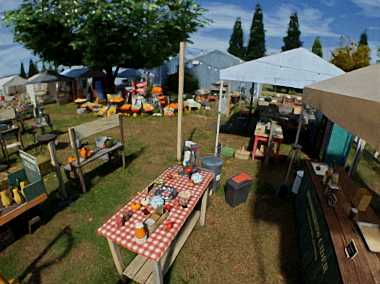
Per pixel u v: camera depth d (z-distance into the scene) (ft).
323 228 5.270
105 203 9.903
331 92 4.726
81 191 10.613
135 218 5.171
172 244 6.748
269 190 11.755
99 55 31.039
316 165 8.666
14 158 13.822
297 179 11.147
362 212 5.079
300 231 7.601
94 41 28.776
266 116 22.826
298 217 8.557
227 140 20.970
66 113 32.702
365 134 2.795
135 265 5.702
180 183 7.117
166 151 17.437
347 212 5.179
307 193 8.074
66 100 43.628
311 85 8.021
